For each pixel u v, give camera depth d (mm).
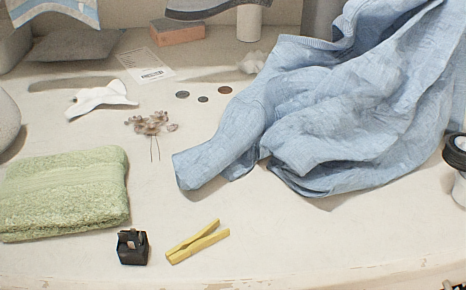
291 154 434
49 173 417
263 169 486
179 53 747
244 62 705
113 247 378
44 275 339
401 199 449
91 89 615
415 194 456
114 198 398
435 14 436
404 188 465
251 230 408
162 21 786
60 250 367
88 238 384
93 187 404
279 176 472
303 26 711
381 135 470
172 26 762
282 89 529
